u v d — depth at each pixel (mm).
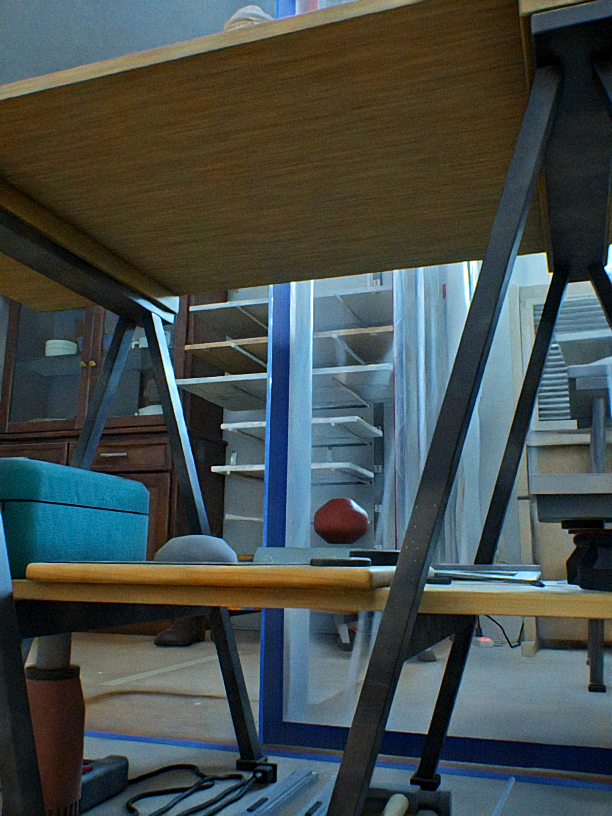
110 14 3110
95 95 790
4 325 3818
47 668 864
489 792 1006
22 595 774
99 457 3205
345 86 770
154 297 1307
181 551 817
